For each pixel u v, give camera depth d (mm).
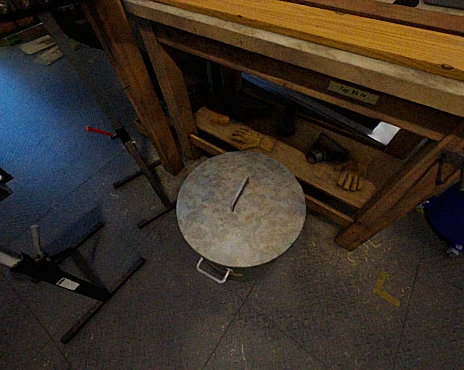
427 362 848
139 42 2404
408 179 607
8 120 1761
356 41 476
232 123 1265
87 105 1826
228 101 1280
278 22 543
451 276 1008
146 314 976
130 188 1351
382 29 501
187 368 868
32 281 1043
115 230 1202
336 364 856
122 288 1039
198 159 1455
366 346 882
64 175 1428
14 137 1648
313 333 913
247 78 1739
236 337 916
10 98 1927
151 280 1053
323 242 1119
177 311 977
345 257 1074
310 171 1057
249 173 731
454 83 412
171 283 1042
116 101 1839
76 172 1438
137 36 2486
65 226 1228
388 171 1038
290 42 524
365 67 453
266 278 1037
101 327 956
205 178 738
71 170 1449
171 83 972
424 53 439
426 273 1020
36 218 1264
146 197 1310
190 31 654
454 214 978
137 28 2601
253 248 607
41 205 1310
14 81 2076
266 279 1034
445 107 419
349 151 1038
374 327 915
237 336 918
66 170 1451
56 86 2000
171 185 1350
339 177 1031
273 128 1228
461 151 483
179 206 696
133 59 816
